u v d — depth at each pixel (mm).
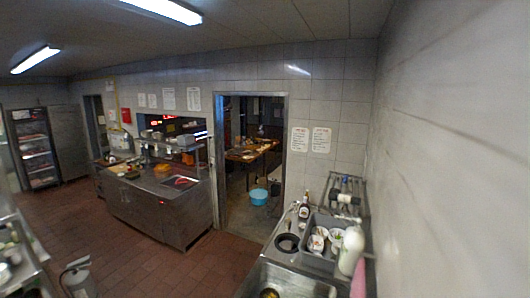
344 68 1711
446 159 329
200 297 1868
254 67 2090
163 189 2337
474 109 251
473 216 224
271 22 1330
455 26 306
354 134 1799
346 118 1799
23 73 3040
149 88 2911
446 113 345
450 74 334
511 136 168
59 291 1305
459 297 205
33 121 3367
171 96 2733
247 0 997
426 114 449
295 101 1979
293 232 1706
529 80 138
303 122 1991
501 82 187
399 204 577
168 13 1036
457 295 211
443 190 324
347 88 1738
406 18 664
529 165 139
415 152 501
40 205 3198
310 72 1850
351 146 1834
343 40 1659
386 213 716
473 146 248
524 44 140
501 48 181
